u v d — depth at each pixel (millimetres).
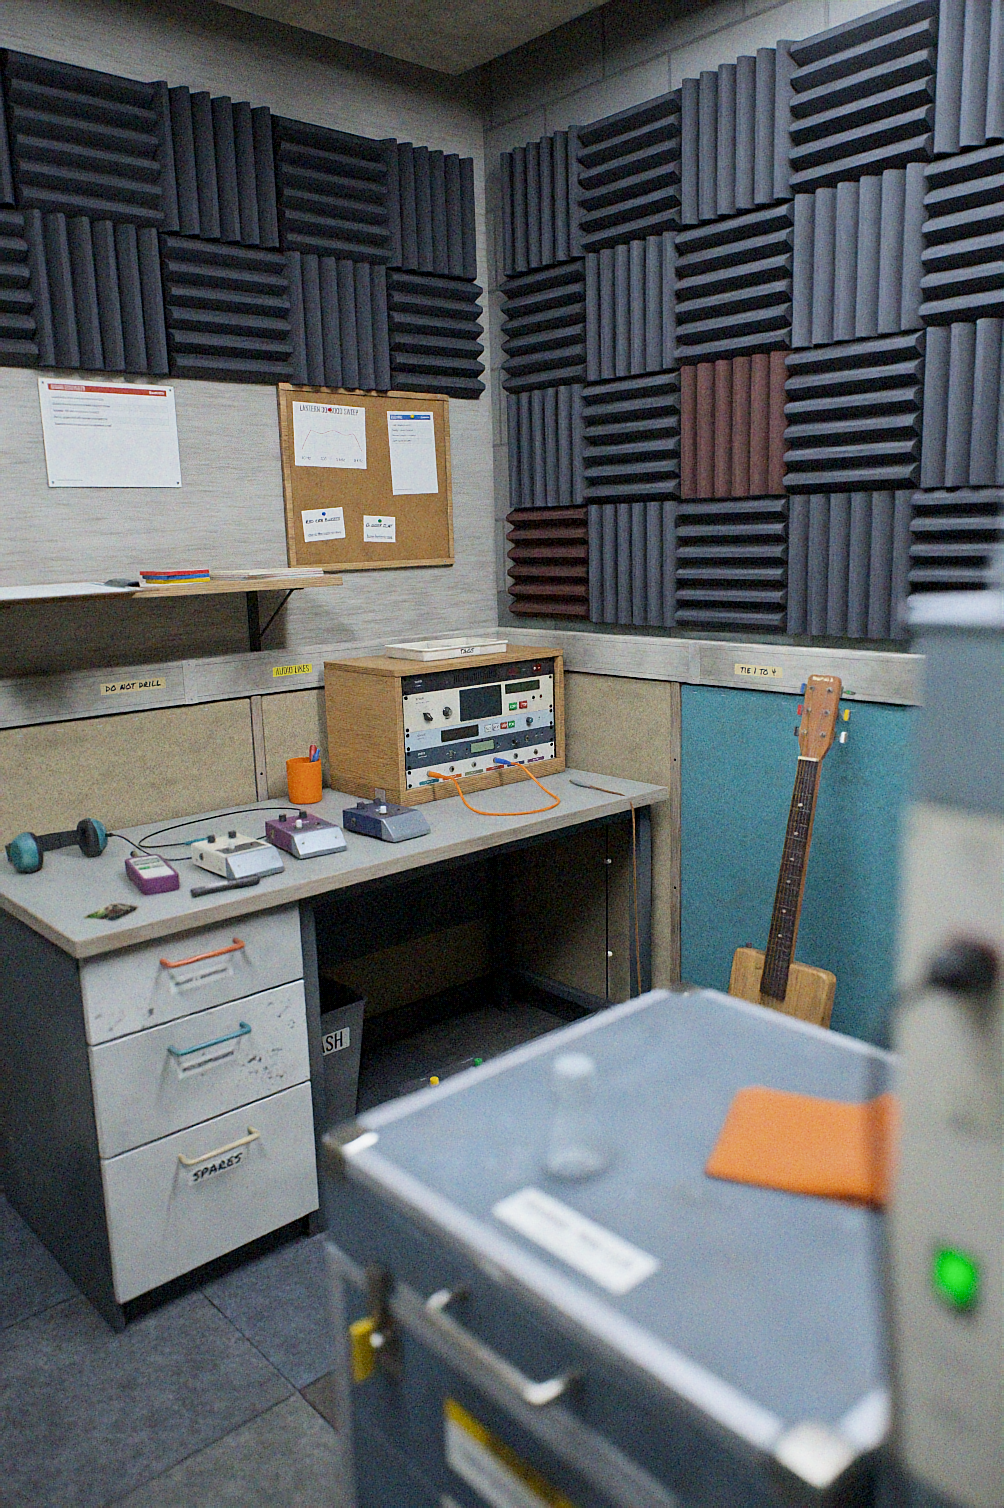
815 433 2352
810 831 2271
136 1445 1761
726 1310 863
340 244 2712
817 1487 708
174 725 2594
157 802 2590
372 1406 1135
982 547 2130
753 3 2362
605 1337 841
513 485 3062
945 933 597
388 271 2833
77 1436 1782
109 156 2332
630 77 2625
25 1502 1662
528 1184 1037
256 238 2570
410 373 2932
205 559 2637
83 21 2309
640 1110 1163
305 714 2824
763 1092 1177
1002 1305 605
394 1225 1049
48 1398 1863
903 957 618
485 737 2801
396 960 3120
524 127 2896
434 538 3060
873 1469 744
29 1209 2307
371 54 2759
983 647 558
